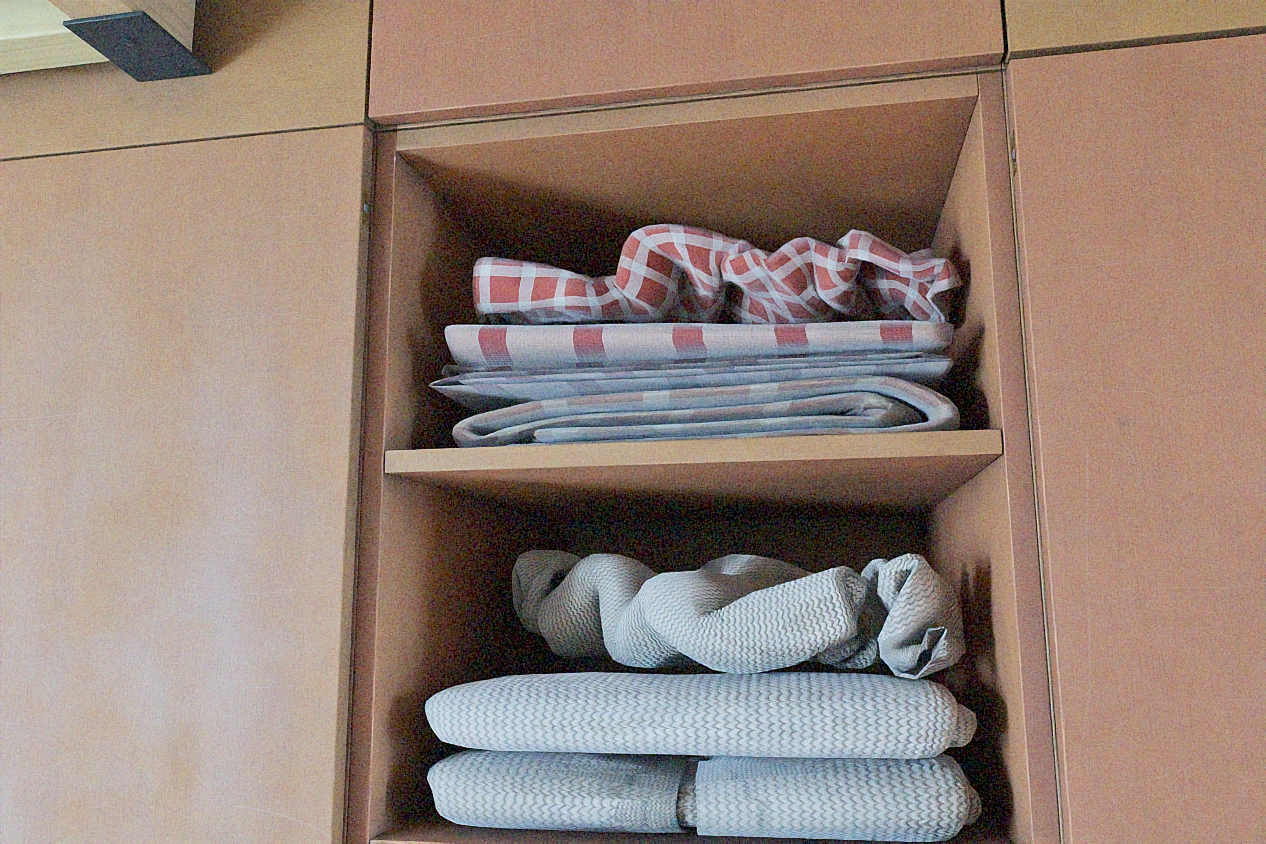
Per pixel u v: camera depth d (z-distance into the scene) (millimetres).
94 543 782
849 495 965
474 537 965
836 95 749
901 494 958
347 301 776
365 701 738
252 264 798
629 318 832
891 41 728
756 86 757
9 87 876
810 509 1123
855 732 684
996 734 757
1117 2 701
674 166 847
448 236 926
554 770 731
